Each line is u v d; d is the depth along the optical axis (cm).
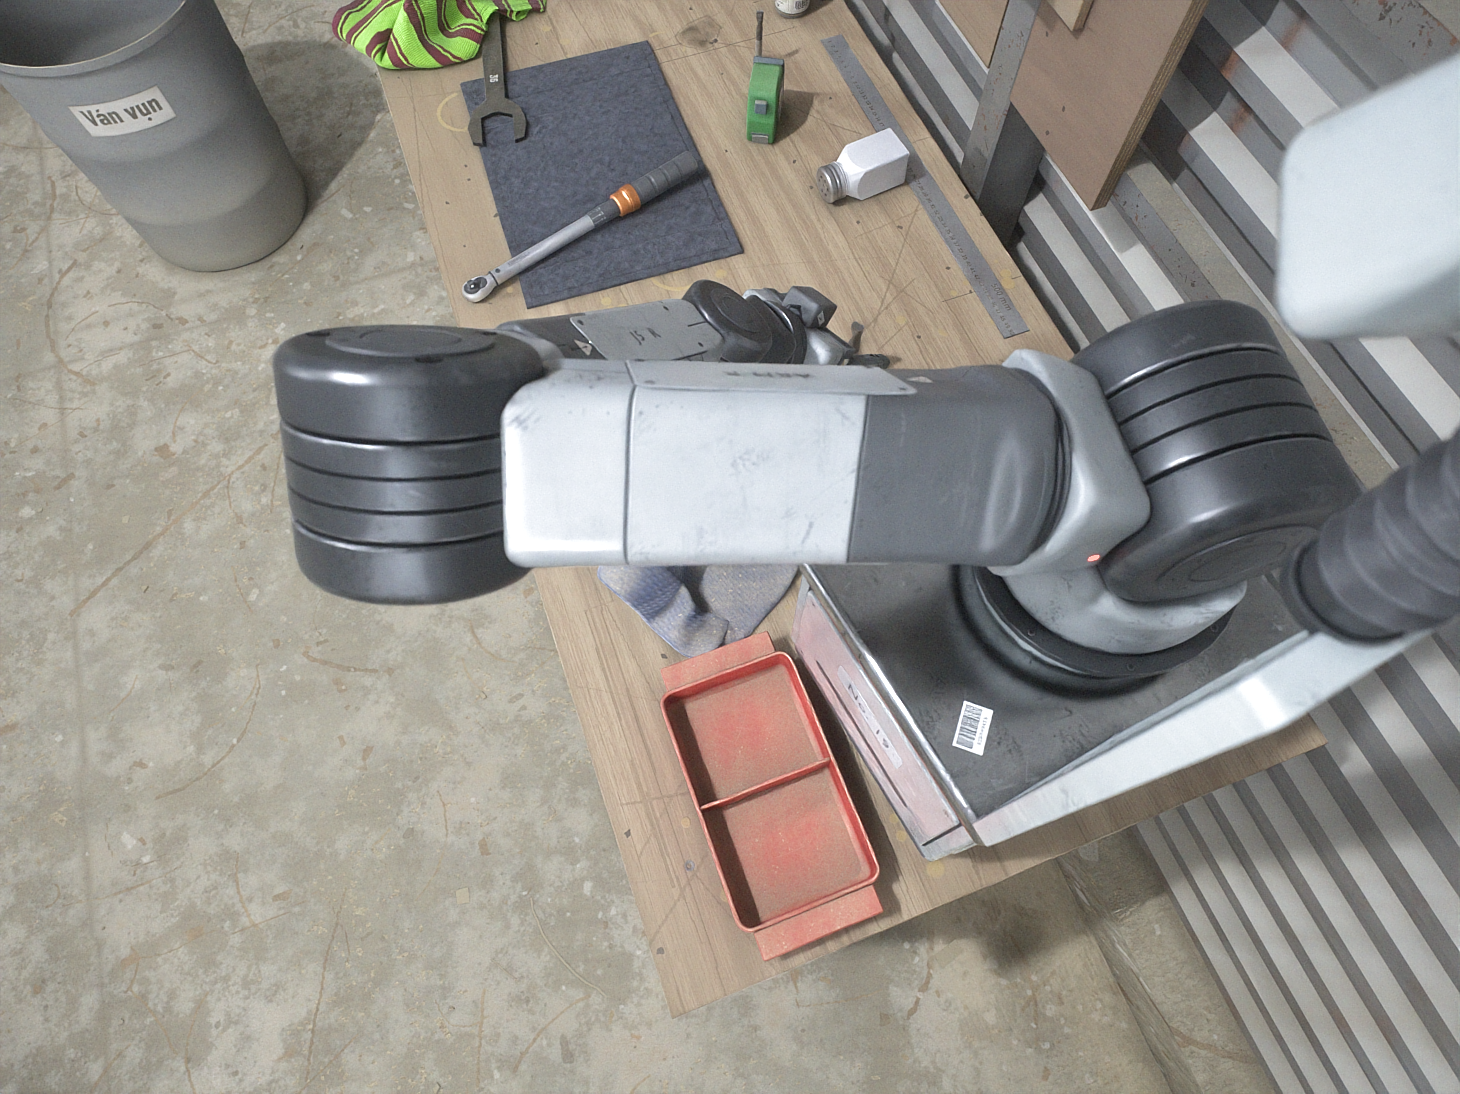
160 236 196.5
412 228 212.7
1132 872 141.5
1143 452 40.9
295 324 201.0
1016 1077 140.3
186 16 164.9
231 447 187.8
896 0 128.6
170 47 164.2
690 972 69.8
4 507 182.0
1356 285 18.1
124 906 150.8
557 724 163.4
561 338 47.6
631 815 74.7
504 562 35.2
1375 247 17.4
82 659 168.7
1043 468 36.9
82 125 168.0
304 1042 142.4
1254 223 80.2
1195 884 127.2
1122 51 78.0
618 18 116.1
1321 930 107.4
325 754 161.2
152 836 155.4
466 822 156.3
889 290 97.6
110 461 186.4
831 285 97.9
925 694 54.4
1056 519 38.4
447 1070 140.8
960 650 55.5
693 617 80.2
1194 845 127.8
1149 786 75.6
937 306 96.7
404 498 32.1
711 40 114.3
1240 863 118.8
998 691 54.4
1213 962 130.1
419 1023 143.5
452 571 33.7
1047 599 49.9
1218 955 129.9
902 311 96.4
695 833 74.1
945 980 145.9
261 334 199.9
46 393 193.4
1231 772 76.1
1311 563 24.5
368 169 220.6
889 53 136.0
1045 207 111.8
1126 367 42.1
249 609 172.8
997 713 53.9
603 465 34.2
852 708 63.7
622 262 98.7
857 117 108.6
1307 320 19.7
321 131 226.0
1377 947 99.1
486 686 166.4
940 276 98.4
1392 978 98.2
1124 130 80.9
